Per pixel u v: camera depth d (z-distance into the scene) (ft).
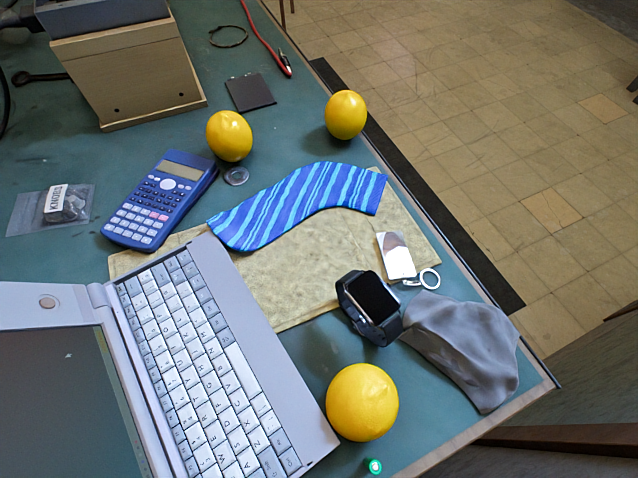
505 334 1.138
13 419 0.734
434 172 5.310
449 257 1.360
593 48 7.149
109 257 1.325
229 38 2.146
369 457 0.966
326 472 0.989
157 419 0.956
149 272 1.183
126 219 1.363
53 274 1.299
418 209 1.488
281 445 0.927
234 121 1.413
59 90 1.862
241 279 1.175
